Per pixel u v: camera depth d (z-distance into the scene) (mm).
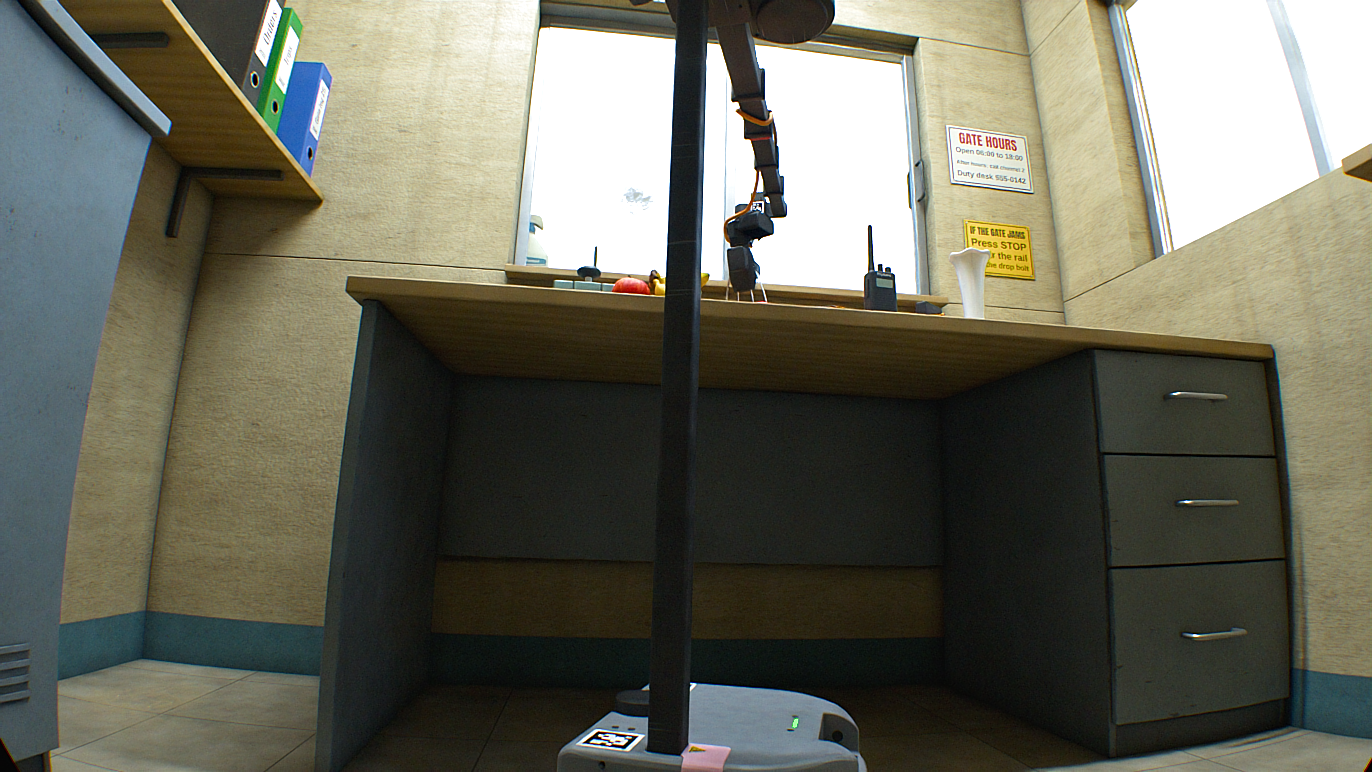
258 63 1333
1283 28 1267
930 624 1685
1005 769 1032
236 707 1170
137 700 1114
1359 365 1051
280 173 1549
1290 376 1200
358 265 1696
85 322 727
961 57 2101
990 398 1534
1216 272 1396
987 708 1404
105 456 1307
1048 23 2036
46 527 665
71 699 1033
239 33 1309
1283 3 1276
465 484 1576
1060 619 1228
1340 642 1024
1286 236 1217
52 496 677
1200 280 1442
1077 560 1198
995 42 2137
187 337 1596
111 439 1326
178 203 1499
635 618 1596
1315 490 1125
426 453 1407
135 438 1411
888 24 2090
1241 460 1195
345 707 963
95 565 1270
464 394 1622
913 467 1731
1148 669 1079
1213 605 1122
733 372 1517
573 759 679
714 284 1759
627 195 1953
